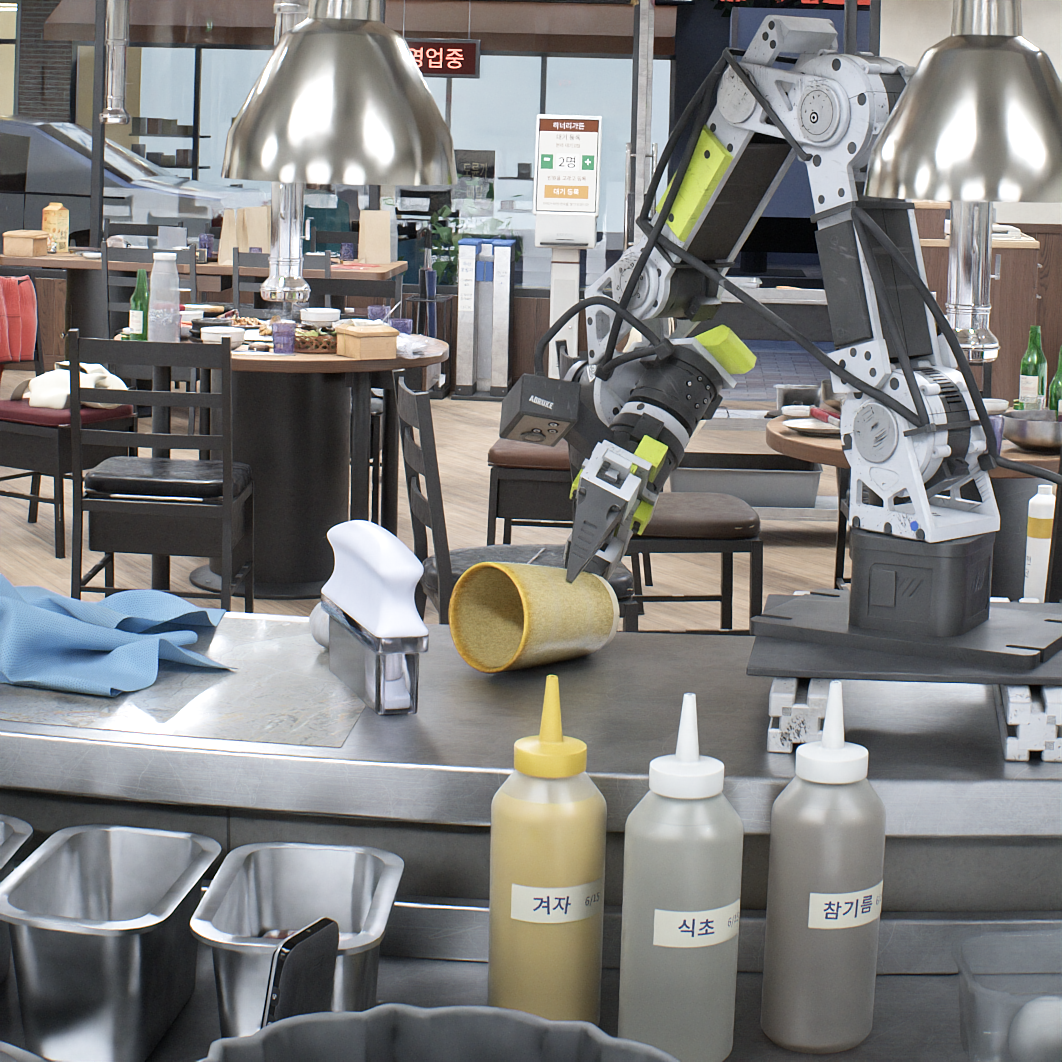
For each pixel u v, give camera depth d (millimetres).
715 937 1145
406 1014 1008
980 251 4714
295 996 1009
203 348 5230
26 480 7782
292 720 1358
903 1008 1242
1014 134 1305
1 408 6540
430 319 10668
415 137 1345
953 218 4743
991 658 1365
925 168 1314
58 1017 1106
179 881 1174
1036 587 4059
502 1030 1010
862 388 1447
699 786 1155
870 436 1447
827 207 1500
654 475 1566
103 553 6544
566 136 10700
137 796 1285
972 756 1308
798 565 6735
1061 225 10825
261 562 6086
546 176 10667
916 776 1266
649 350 1635
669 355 1633
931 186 1310
